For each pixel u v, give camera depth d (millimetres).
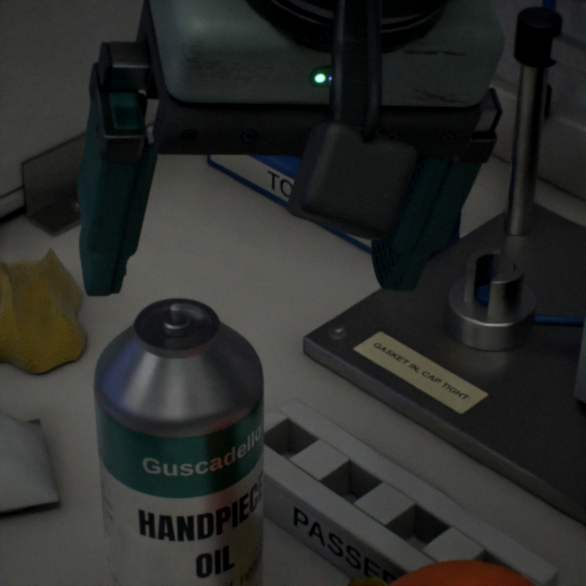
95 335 924
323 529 777
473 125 496
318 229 1010
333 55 424
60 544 793
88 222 519
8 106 964
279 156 1019
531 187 967
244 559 673
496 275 913
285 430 828
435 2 443
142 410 617
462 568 622
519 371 884
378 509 773
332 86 419
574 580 778
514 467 826
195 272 973
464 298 901
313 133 413
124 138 485
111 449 637
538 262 964
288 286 963
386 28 448
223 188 1045
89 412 871
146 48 495
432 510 773
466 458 846
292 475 791
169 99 469
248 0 453
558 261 965
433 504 776
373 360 890
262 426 650
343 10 426
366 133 396
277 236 1003
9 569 779
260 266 978
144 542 655
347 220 399
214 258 984
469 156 520
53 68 978
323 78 466
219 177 1055
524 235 986
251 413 632
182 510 640
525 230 985
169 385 617
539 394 869
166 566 659
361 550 761
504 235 986
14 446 815
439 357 893
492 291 884
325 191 398
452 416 854
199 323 633
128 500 646
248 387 629
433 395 867
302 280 968
